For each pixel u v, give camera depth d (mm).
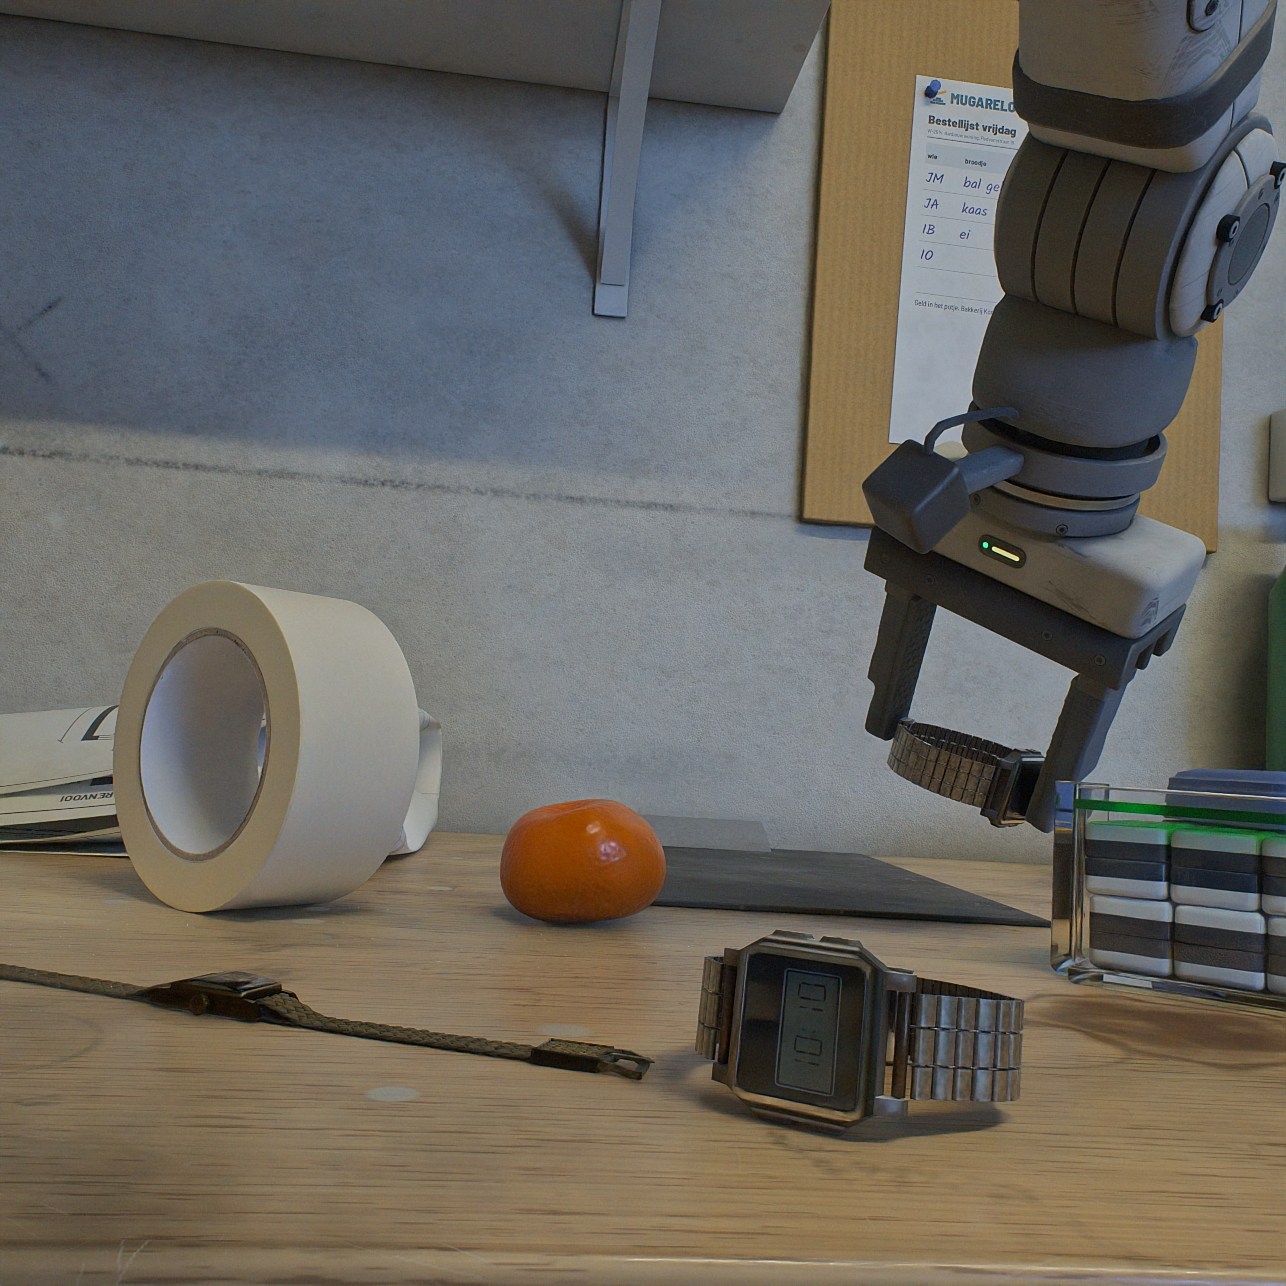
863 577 908
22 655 835
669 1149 202
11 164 860
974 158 930
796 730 893
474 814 861
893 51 931
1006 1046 225
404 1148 195
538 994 319
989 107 935
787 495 906
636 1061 250
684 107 921
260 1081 226
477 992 317
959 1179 197
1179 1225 183
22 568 839
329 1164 186
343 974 330
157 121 874
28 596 838
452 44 862
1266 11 338
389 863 618
